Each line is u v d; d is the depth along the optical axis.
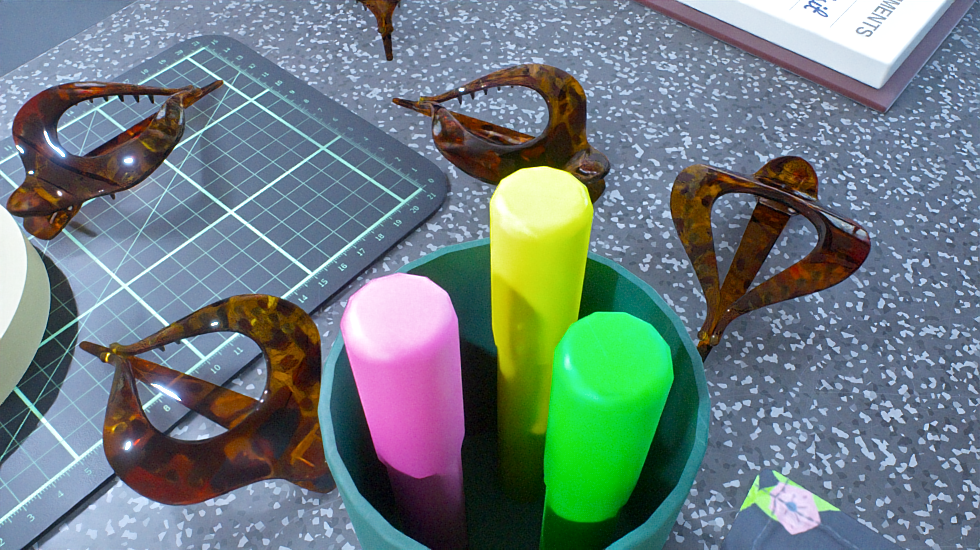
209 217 0.319
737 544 0.239
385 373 0.127
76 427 0.260
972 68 0.387
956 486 0.252
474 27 0.405
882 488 0.251
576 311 0.170
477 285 0.195
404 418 0.139
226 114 0.358
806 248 0.314
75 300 0.292
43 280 0.291
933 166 0.343
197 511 0.245
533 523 0.239
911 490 0.251
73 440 0.257
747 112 0.365
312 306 0.291
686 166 0.342
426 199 0.326
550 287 0.154
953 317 0.293
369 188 0.329
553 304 0.158
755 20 0.389
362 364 0.128
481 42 0.397
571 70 0.384
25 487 0.247
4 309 0.266
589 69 0.384
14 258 0.280
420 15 0.412
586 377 0.123
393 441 0.148
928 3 0.387
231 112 0.359
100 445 0.256
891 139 0.354
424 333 0.128
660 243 0.315
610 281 0.183
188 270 0.302
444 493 0.173
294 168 0.337
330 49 0.393
